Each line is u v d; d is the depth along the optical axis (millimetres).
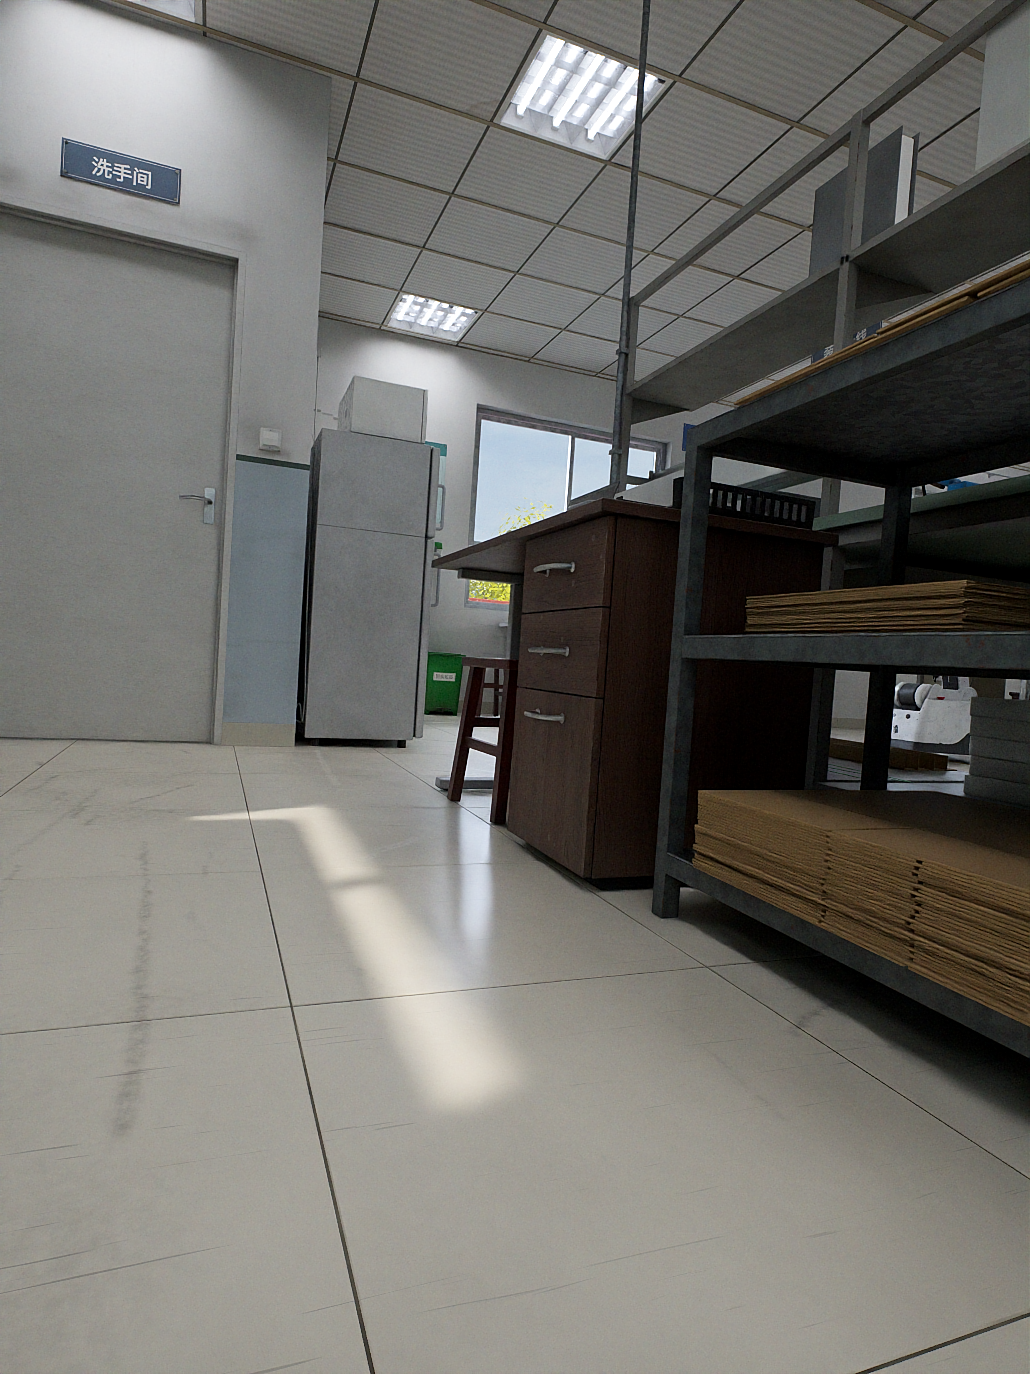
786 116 3354
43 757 2683
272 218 3250
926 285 1864
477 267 4816
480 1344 496
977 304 852
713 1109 782
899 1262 591
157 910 1247
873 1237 615
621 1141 719
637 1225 611
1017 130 1444
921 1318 539
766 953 1236
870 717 1548
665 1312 530
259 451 3286
